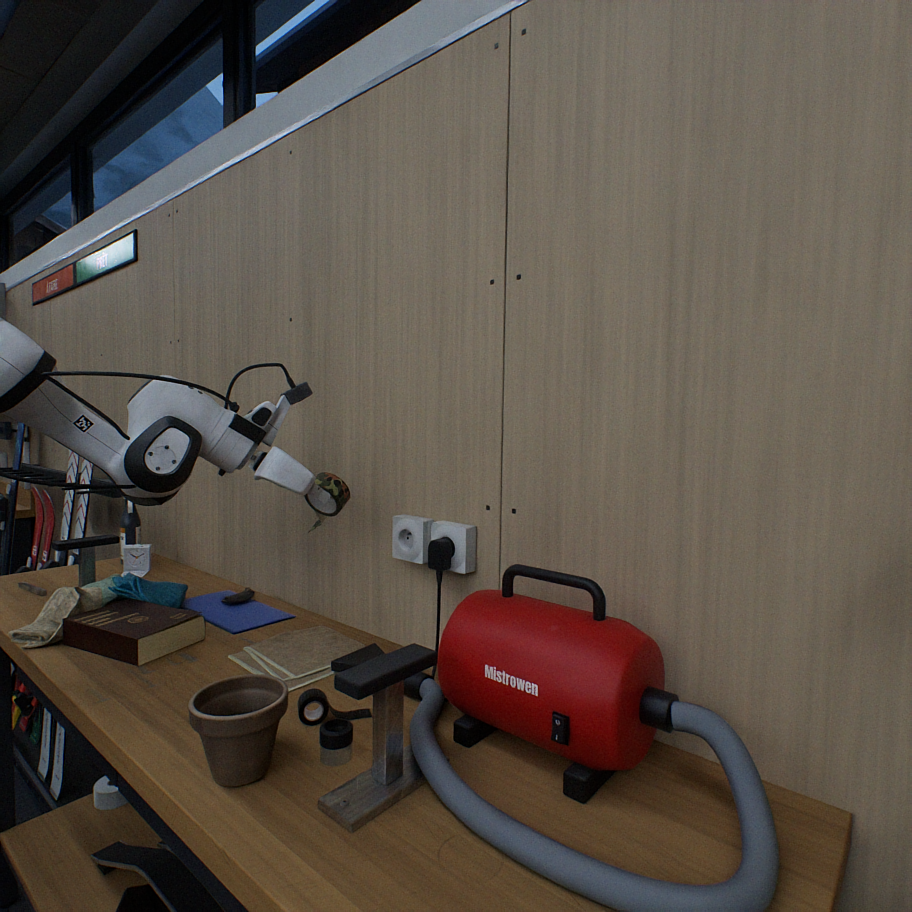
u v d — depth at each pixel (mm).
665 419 772
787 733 689
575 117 844
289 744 769
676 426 763
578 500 861
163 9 1754
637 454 799
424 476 1067
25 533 2733
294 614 1290
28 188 2972
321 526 1279
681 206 749
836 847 594
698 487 747
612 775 711
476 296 974
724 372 722
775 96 675
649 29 769
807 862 573
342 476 1225
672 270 760
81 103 2283
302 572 1333
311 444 1293
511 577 795
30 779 2002
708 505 740
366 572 1184
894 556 617
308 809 641
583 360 848
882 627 626
